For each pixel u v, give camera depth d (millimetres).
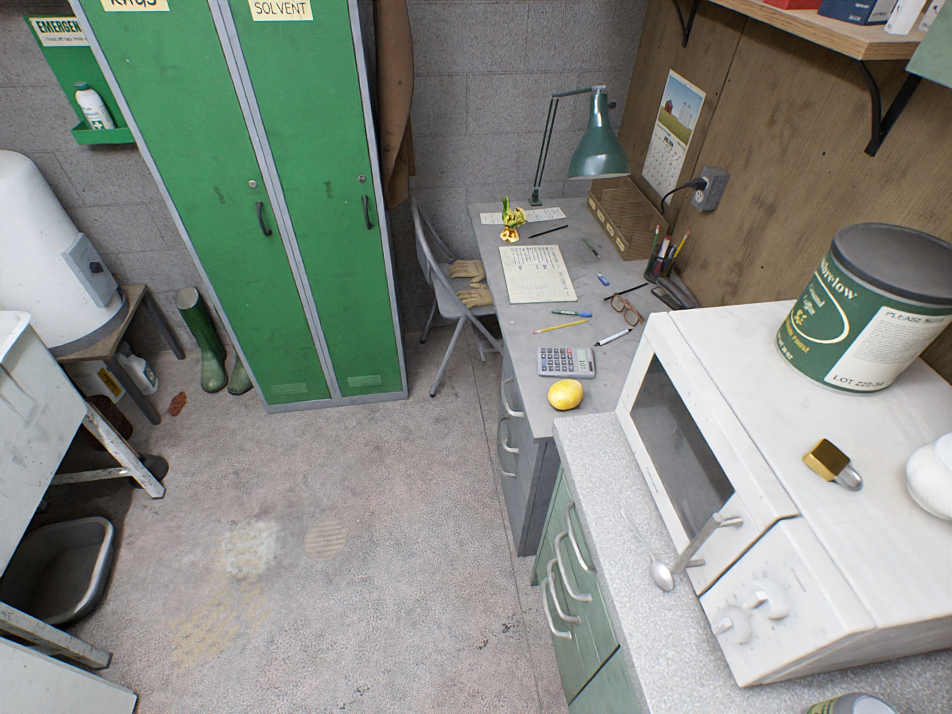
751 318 754
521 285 1473
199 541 1660
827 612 467
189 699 1347
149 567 1596
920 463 519
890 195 860
